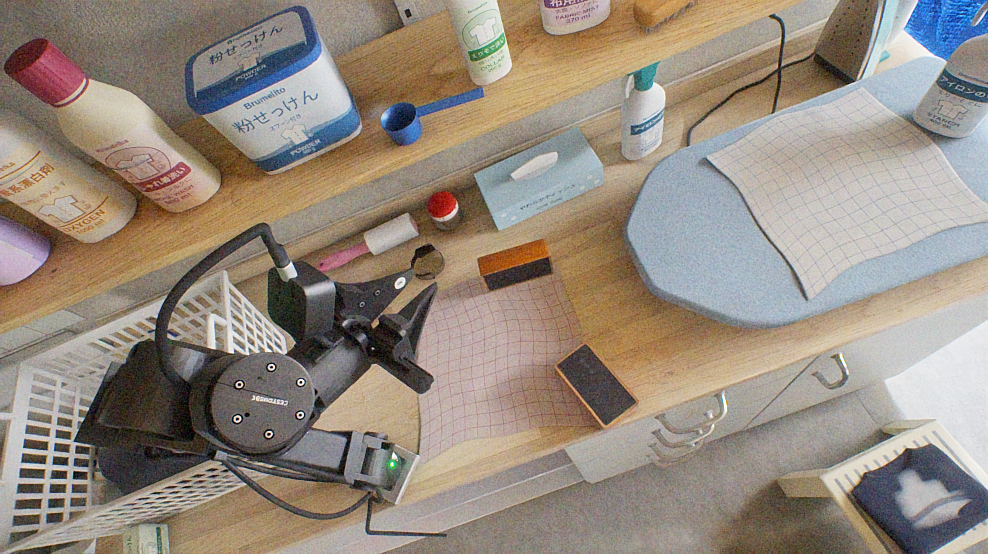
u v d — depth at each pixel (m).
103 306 1.088
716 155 0.880
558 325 0.902
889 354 1.073
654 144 1.000
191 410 0.329
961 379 1.447
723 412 0.870
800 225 0.789
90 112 0.547
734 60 1.009
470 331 0.938
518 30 0.688
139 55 0.693
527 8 0.704
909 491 1.155
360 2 0.719
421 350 0.944
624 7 0.659
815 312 0.734
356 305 0.468
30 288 0.693
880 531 1.157
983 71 0.696
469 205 1.070
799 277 0.752
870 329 0.778
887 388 1.481
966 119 0.757
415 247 1.055
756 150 0.866
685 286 0.791
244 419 0.319
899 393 1.468
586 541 1.492
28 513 0.785
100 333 0.876
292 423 0.329
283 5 0.693
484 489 1.224
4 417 0.812
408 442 0.874
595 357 0.820
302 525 0.854
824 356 0.883
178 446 0.358
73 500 1.404
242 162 0.704
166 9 0.656
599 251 0.949
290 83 0.574
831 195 0.799
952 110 0.760
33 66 0.496
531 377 0.872
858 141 0.828
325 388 0.404
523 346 0.900
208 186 0.673
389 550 1.612
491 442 0.840
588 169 0.964
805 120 0.868
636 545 1.457
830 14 0.996
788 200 0.811
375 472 0.721
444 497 1.238
